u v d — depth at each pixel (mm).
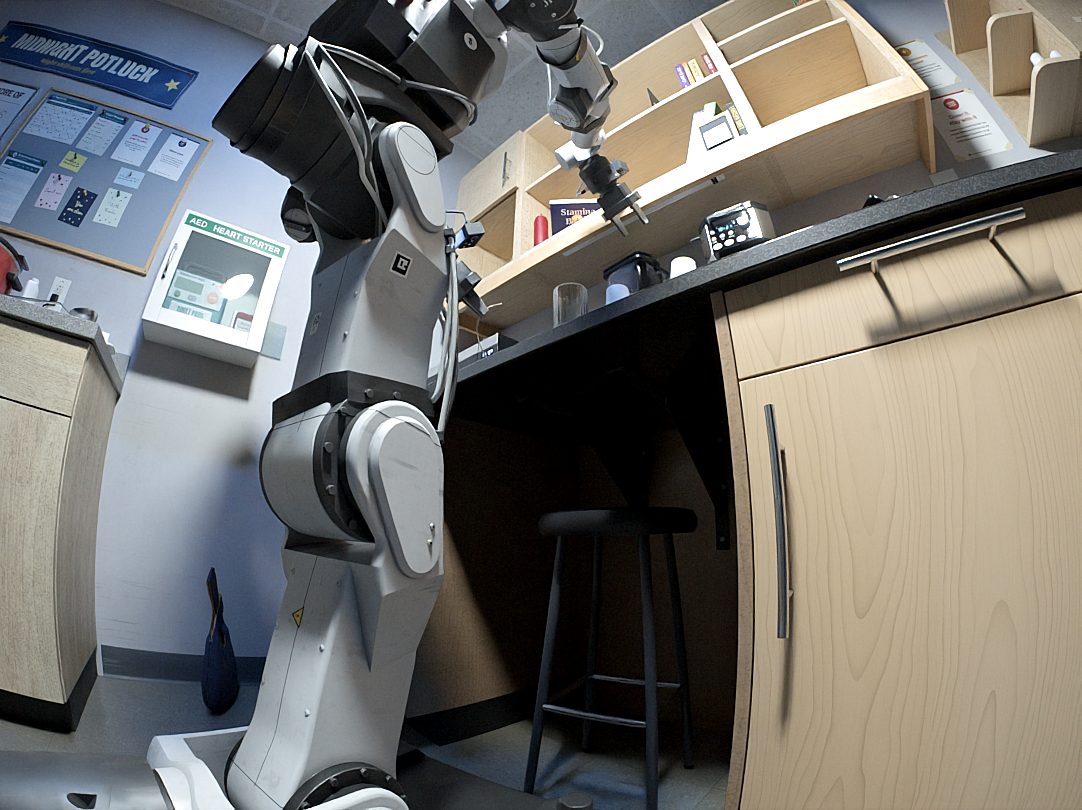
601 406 1039
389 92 413
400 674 353
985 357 283
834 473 389
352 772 261
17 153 507
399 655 356
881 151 814
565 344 709
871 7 852
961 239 306
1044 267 228
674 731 945
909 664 278
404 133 405
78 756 112
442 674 932
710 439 1097
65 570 490
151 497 931
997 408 268
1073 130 361
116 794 108
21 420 416
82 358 542
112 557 792
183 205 1088
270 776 231
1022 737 151
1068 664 142
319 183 391
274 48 274
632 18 1422
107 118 794
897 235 373
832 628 349
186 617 924
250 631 1066
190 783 171
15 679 267
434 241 453
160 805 129
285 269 1390
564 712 689
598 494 1389
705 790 631
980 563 254
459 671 968
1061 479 202
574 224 1296
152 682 764
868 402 375
